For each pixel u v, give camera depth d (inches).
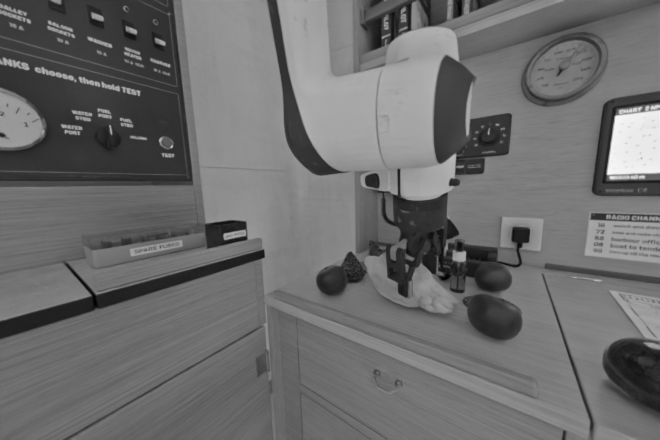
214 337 16.33
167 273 13.56
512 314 12.32
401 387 13.95
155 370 13.63
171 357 14.26
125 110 18.36
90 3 16.50
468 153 25.75
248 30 37.96
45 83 15.17
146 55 19.15
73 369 10.98
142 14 18.78
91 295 11.72
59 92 15.66
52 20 15.22
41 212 15.41
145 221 19.86
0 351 9.33
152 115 19.74
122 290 11.83
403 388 13.88
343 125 8.41
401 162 8.71
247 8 37.56
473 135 25.26
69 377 10.89
